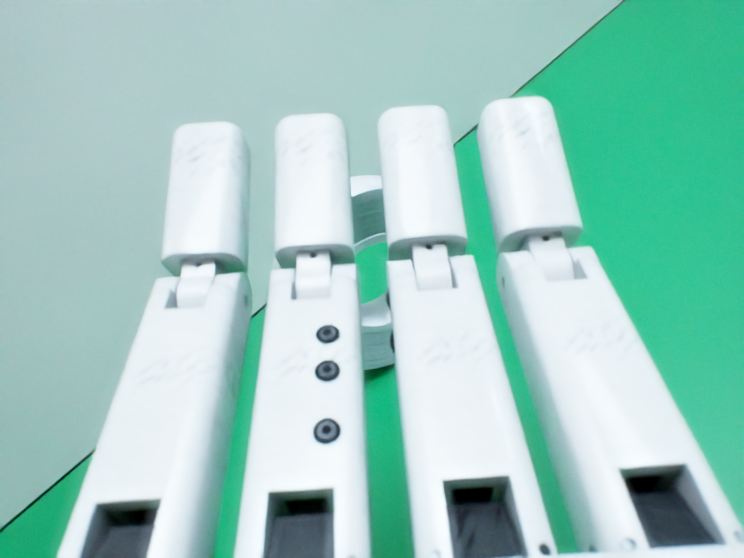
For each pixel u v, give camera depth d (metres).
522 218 0.087
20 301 0.224
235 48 0.243
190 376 0.071
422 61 0.300
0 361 0.226
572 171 0.247
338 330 0.075
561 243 0.087
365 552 0.055
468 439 0.062
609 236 0.203
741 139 0.209
